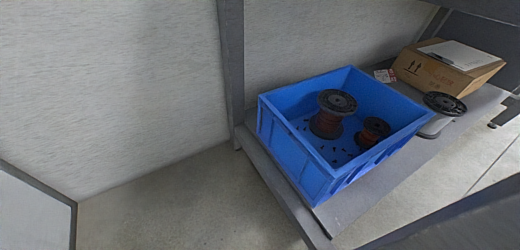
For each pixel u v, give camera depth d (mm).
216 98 672
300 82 586
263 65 684
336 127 626
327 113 593
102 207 650
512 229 134
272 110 492
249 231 619
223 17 435
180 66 529
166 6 424
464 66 767
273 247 591
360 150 608
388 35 994
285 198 522
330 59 869
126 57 448
